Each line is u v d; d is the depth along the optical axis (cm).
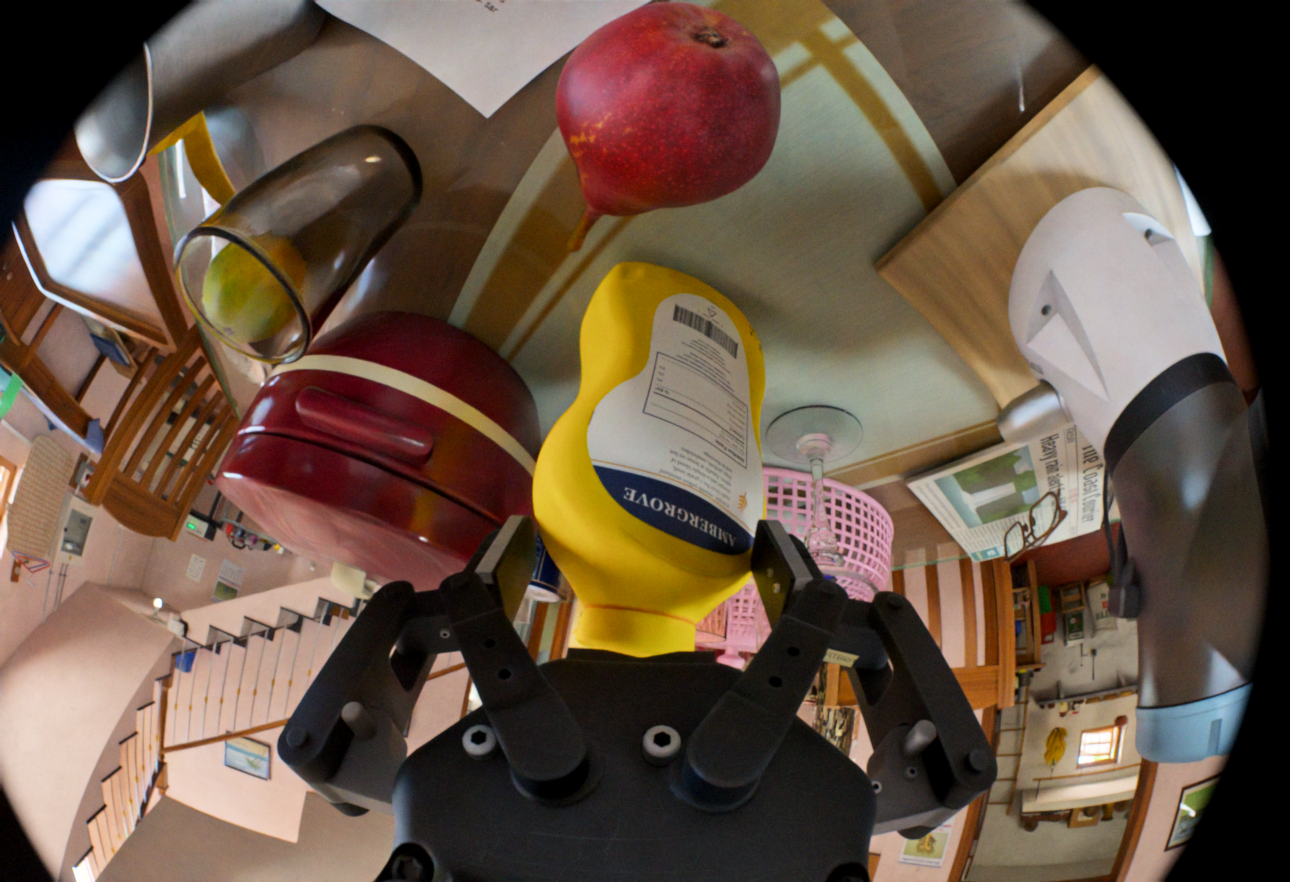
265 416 14.7
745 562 13.4
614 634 11.4
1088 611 191.1
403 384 17.1
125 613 127.1
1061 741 144.7
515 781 5.1
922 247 10.6
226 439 73.5
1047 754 153.3
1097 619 166.8
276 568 291.6
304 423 14.3
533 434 25.2
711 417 14.2
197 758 185.8
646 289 15.2
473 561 11.6
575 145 7.7
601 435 12.4
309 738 5.2
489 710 5.7
